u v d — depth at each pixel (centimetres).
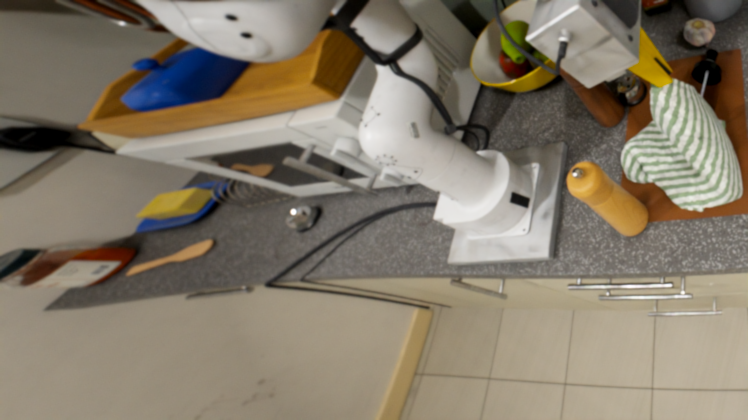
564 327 144.6
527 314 150.6
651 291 94.7
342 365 126.3
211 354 102.1
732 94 70.6
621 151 70.2
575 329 143.2
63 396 87.6
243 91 64.9
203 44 30.3
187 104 62.6
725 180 56.6
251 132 59.5
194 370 99.9
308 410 117.7
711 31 71.8
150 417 95.1
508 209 61.7
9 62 86.5
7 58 86.4
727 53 75.9
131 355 93.2
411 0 71.6
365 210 78.6
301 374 116.8
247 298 108.0
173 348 97.6
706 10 78.4
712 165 55.2
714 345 129.5
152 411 95.3
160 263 84.8
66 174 88.9
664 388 125.6
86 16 93.6
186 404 99.0
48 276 81.8
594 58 36.2
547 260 62.3
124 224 93.4
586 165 49.8
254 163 71.1
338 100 57.5
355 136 60.5
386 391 138.0
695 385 124.0
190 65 64.1
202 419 100.9
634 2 35.5
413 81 49.7
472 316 155.5
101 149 90.8
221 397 103.3
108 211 92.0
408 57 50.8
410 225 73.3
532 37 33.6
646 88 75.5
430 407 139.5
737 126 66.9
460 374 143.5
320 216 81.2
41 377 85.9
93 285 86.6
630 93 72.9
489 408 134.4
